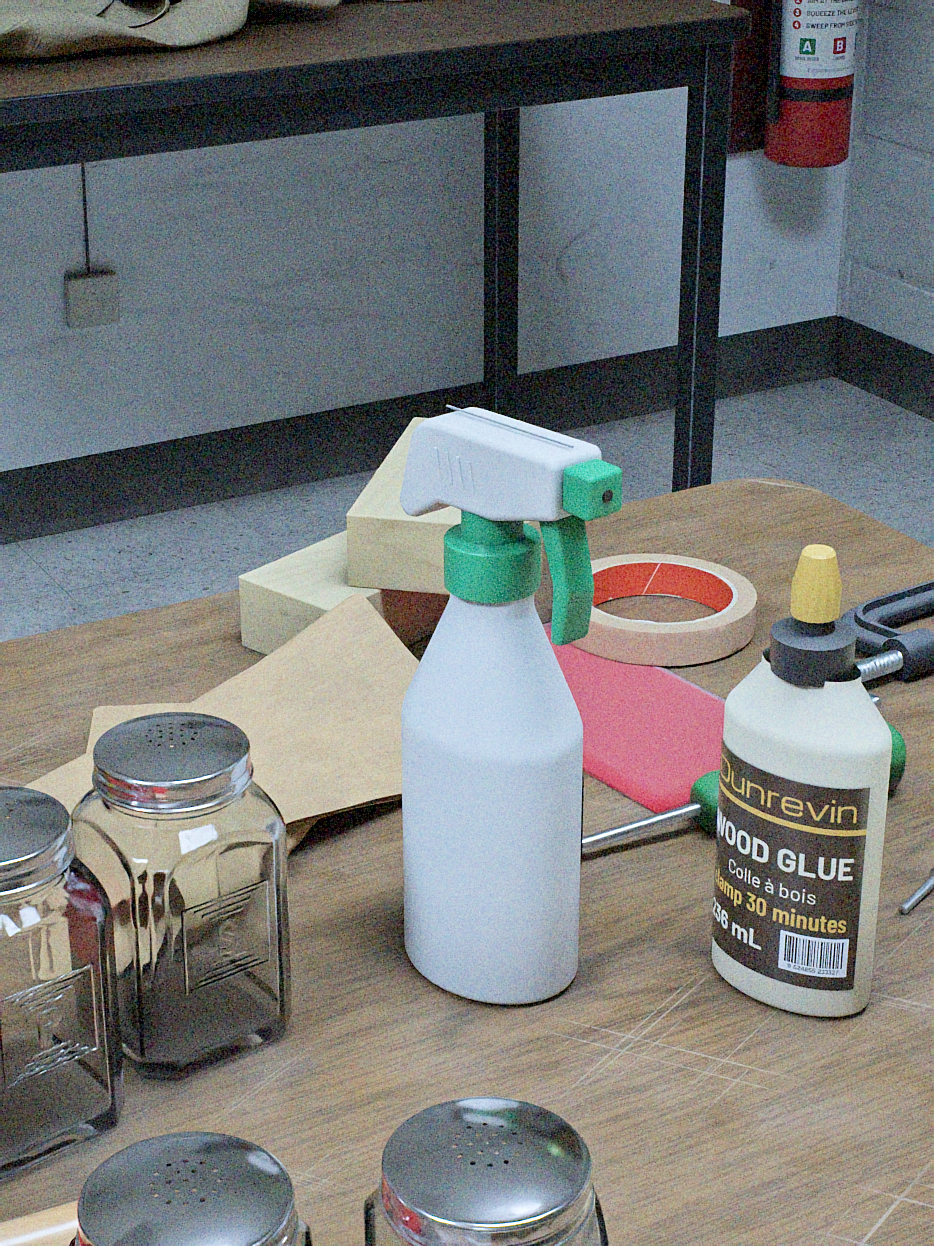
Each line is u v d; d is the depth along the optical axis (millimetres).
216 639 1144
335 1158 773
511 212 3256
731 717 825
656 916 910
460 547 799
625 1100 801
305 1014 849
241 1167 580
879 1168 767
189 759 780
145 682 1100
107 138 2400
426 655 832
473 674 809
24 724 1061
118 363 3151
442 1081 812
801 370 3769
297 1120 791
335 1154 774
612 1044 832
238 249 3179
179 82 2383
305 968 877
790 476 3385
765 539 1260
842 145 3441
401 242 3305
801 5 3339
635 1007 853
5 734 1052
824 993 840
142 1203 566
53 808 752
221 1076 814
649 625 1112
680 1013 849
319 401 3334
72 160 2390
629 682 1096
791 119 3412
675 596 1189
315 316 3279
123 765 779
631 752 1030
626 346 3576
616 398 3600
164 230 3113
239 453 3296
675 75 2727
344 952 887
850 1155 774
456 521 1084
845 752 798
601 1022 844
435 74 2530
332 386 3336
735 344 3680
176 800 774
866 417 3617
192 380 3218
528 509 769
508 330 3328
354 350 3332
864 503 3288
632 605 1181
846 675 803
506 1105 607
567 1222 576
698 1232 738
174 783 771
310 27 2639
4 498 3137
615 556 1191
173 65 2441
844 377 3776
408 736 835
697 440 2942
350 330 3316
